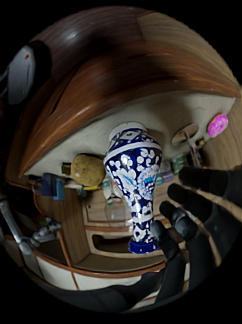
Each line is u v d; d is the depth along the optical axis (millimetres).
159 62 62
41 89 367
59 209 424
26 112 275
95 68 157
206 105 99
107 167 140
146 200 121
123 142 119
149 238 99
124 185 129
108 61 149
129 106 117
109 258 418
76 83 160
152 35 181
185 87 53
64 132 91
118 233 483
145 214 116
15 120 546
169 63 57
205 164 335
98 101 70
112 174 138
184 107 118
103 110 78
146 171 117
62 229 378
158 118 146
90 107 73
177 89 58
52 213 363
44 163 214
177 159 382
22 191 727
